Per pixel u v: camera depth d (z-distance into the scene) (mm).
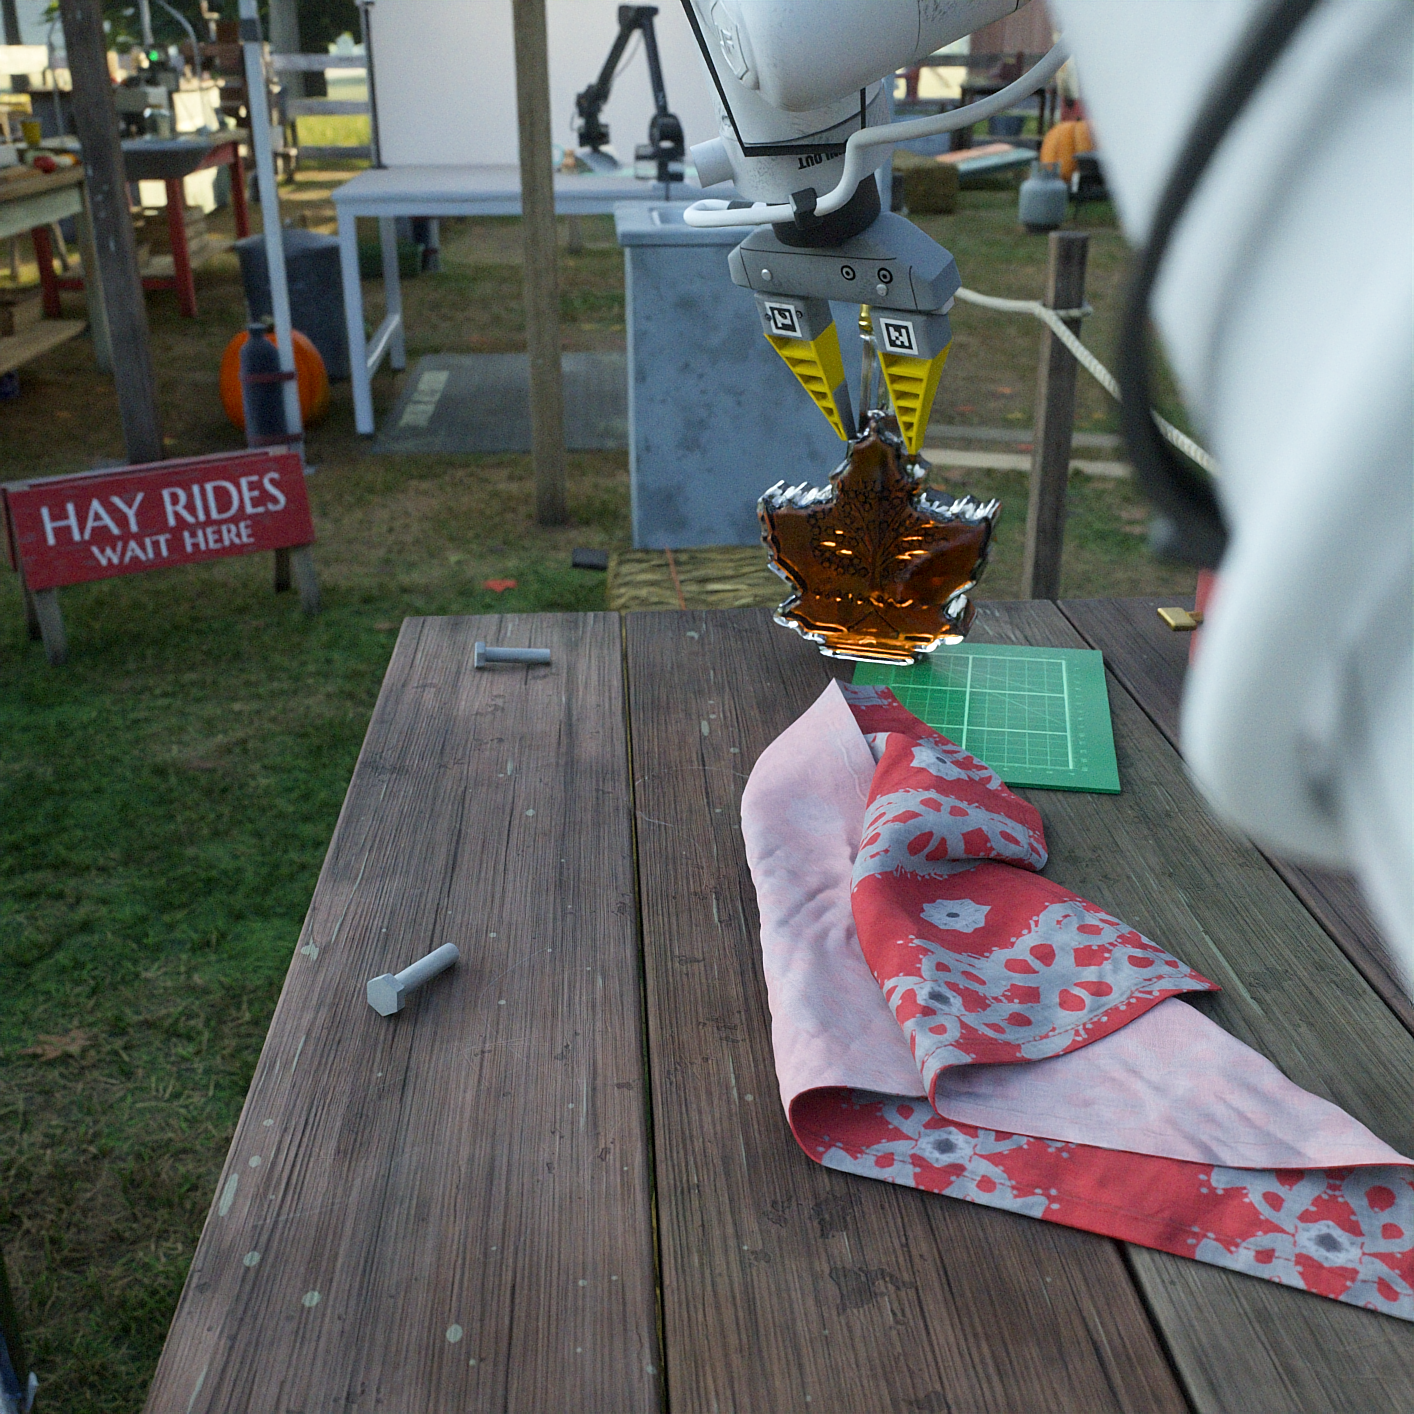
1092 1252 445
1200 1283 433
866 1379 403
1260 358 106
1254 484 112
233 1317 423
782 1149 487
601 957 589
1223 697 101
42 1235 1685
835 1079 488
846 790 695
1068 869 650
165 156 4669
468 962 586
